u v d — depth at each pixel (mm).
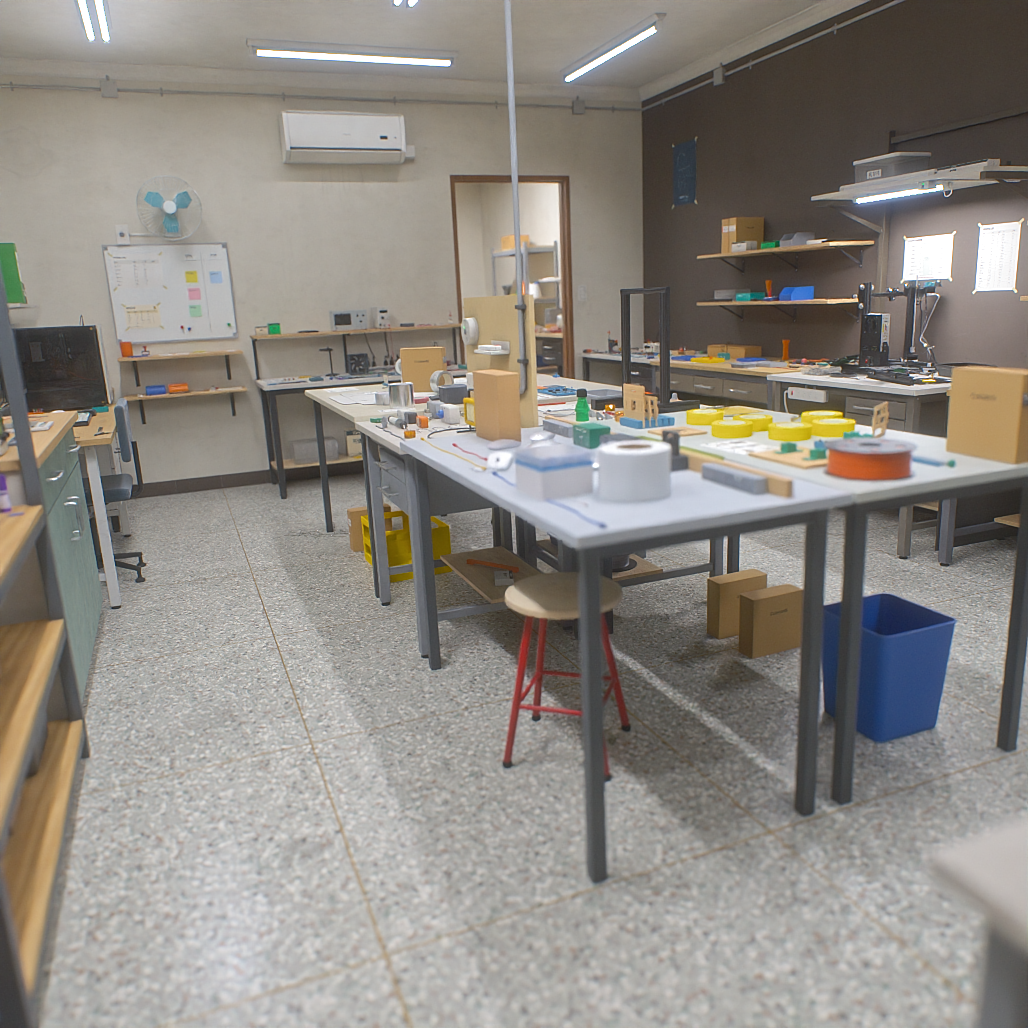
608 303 6832
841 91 4717
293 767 2330
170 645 3226
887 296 4257
